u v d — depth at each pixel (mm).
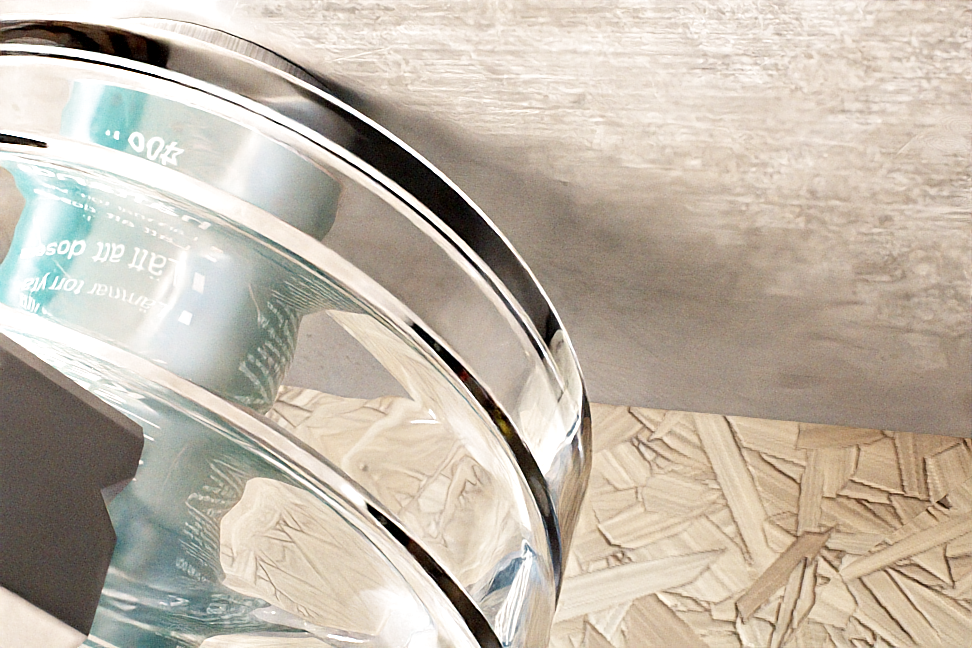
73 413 91
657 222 369
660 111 332
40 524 85
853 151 328
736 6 298
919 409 416
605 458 458
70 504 87
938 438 430
